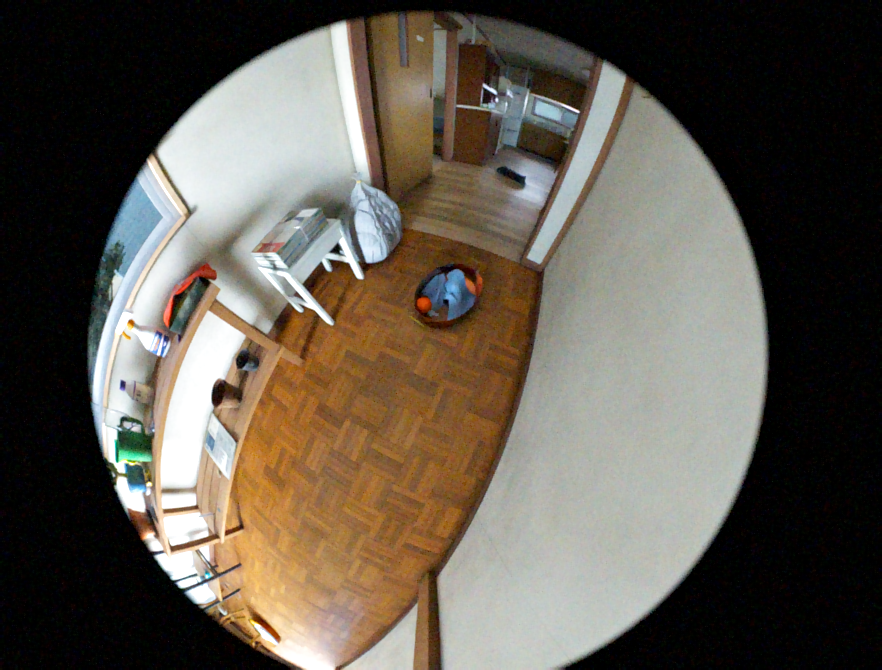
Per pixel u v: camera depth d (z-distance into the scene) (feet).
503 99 5.114
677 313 0.434
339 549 1.727
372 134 2.033
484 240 3.722
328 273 3.411
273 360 2.071
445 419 2.472
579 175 1.446
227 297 1.736
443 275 3.167
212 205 0.898
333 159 2.105
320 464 2.215
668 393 0.434
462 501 2.071
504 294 3.186
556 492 0.944
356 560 1.673
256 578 1.056
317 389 2.602
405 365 2.737
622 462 0.570
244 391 1.909
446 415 2.491
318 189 2.289
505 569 0.808
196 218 0.784
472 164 5.917
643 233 0.677
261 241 1.706
